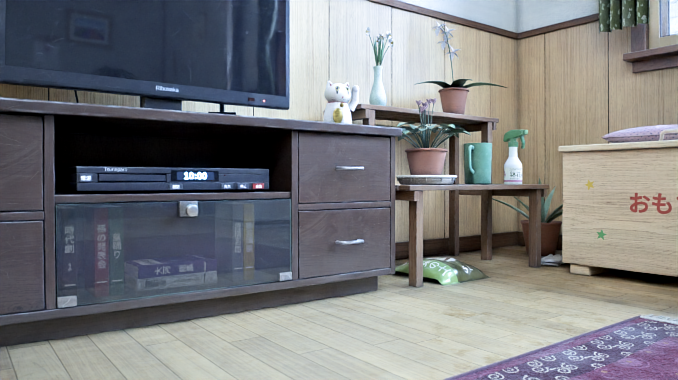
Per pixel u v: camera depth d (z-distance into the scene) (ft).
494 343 3.558
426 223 7.788
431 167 5.744
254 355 3.318
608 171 5.851
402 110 6.317
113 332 3.801
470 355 3.314
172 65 4.625
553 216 7.610
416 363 3.172
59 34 4.053
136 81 4.434
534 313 4.362
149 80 4.500
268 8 5.228
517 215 9.064
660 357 3.169
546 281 5.760
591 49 7.983
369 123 6.046
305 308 4.560
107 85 4.287
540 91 8.689
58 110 3.430
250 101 5.118
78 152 4.861
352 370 3.056
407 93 7.540
